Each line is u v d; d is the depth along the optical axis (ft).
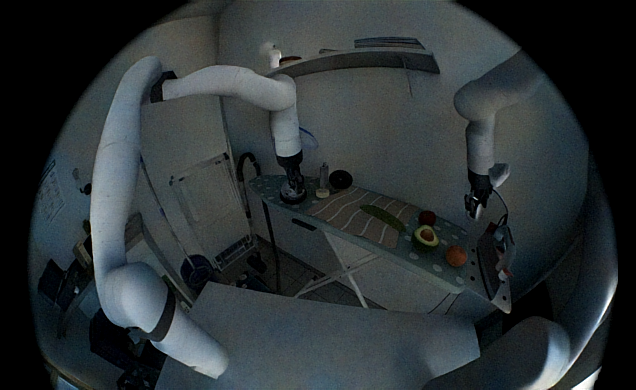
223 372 1.149
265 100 0.758
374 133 1.980
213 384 1.068
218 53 1.749
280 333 1.413
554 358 0.168
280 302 1.624
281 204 2.174
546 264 1.133
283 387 1.109
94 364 1.254
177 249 4.229
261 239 6.187
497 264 1.157
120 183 0.392
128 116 0.278
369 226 1.798
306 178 2.833
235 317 1.504
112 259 0.468
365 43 0.777
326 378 1.161
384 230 1.743
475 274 1.408
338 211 2.010
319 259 4.698
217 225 5.106
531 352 0.269
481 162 0.811
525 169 0.910
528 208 1.112
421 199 2.175
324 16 0.755
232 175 4.522
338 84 1.696
